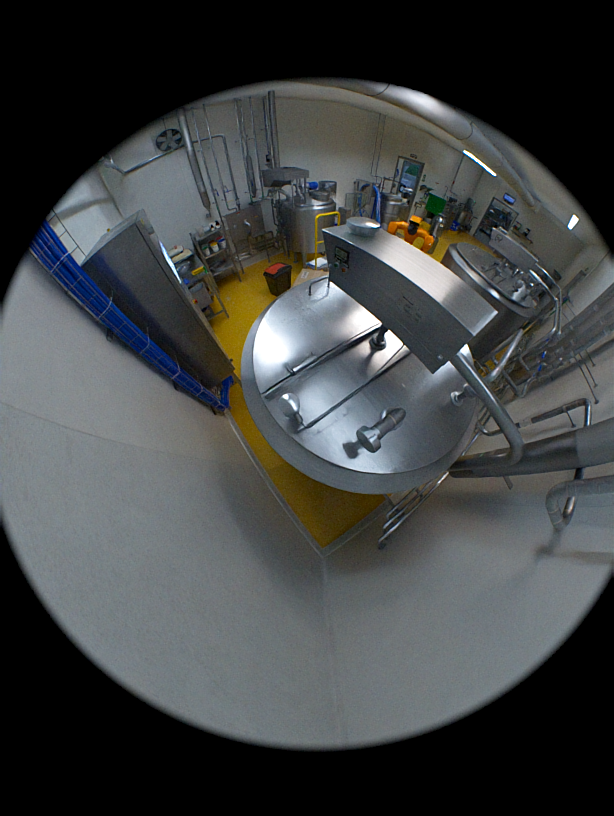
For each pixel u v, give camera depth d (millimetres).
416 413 671
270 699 152
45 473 136
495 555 474
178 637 184
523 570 311
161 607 217
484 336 1496
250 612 435
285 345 747
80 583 95
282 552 1044
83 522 182
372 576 950
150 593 223
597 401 369
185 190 1279
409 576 751
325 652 477
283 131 997
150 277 630
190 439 950
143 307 724
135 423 551
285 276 2616
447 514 1006
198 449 976
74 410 277
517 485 673
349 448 631
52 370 214
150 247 509
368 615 643
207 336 1230
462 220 4055
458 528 813
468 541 672
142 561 269
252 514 1083
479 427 1211
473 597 387
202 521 612
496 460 483
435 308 351
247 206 2090
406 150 1677
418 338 451
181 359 1178
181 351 1163
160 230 1577
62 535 118
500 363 489
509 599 265
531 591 221
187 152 678
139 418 590
